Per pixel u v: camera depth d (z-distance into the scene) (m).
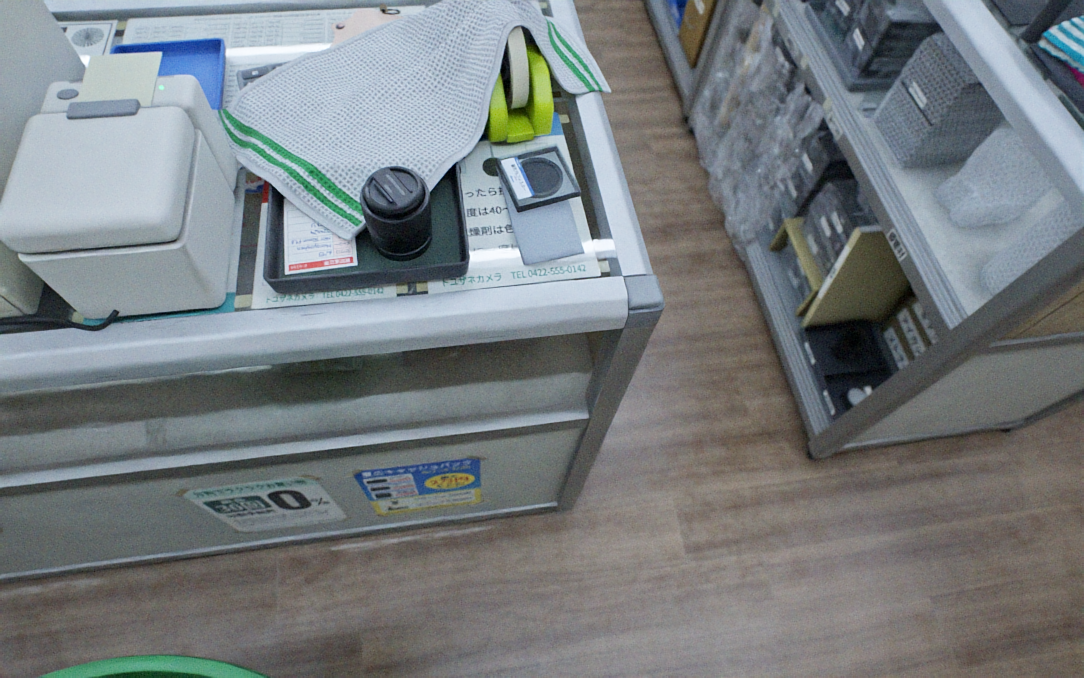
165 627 1.316
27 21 0.660
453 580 1.395
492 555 1.425
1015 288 0.933
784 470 1.560
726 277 1.833
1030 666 1.372
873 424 1.354
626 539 1.458
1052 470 1.599
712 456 1.567
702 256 1.865
